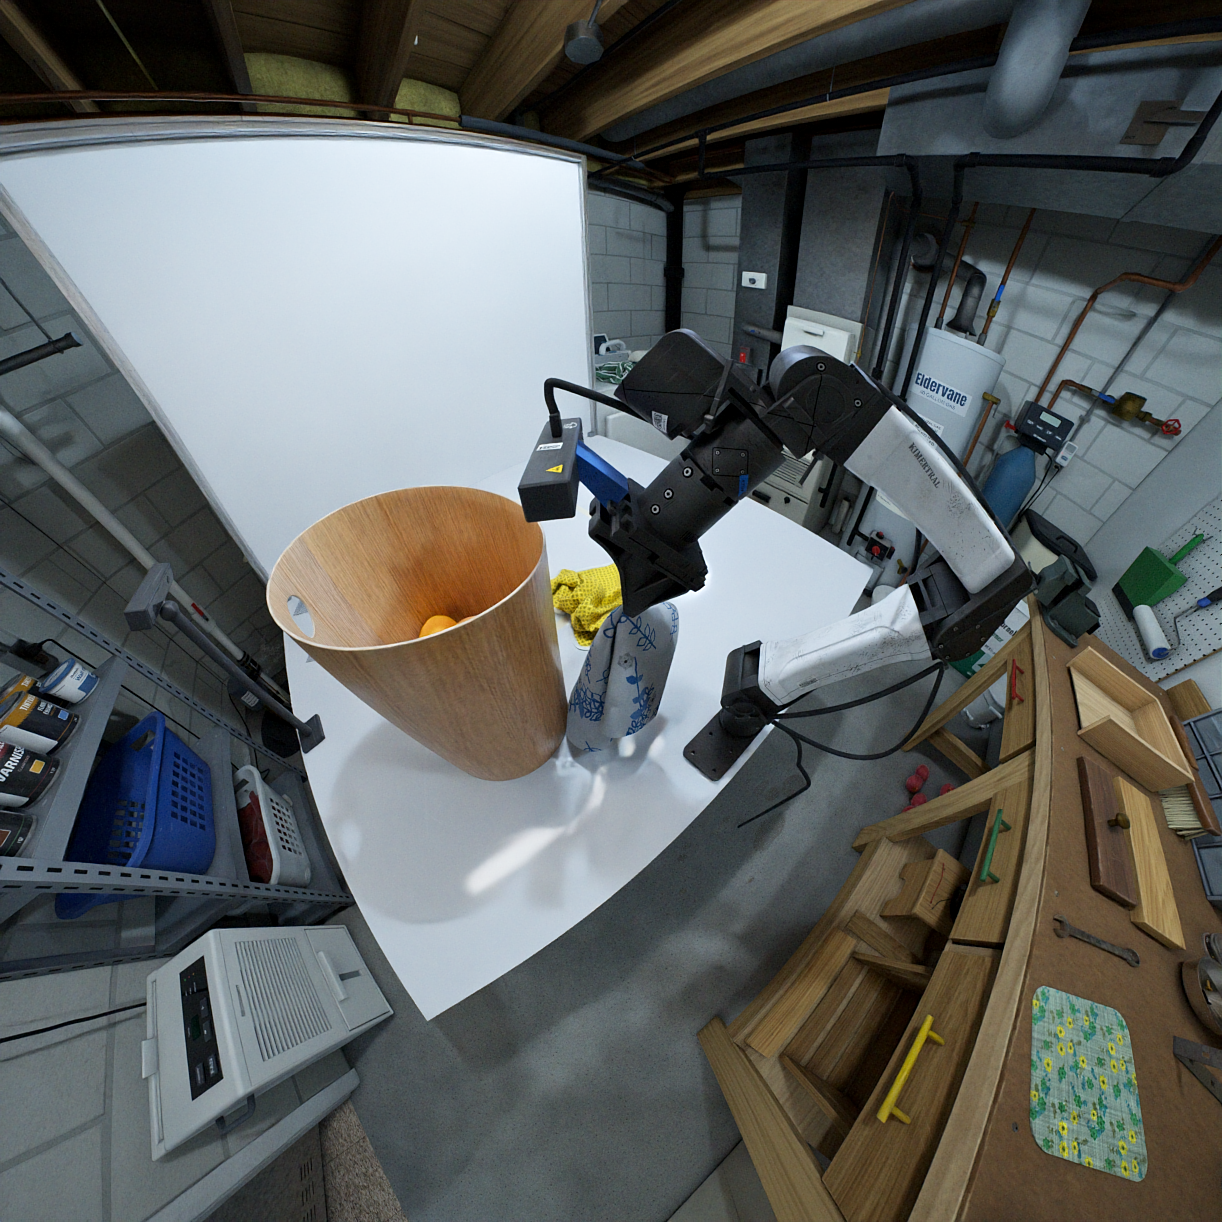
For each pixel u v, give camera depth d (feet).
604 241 4.332
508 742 1.215
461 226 1.528
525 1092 1.466
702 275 5.329
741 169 1.859
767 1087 0.940
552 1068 1.669
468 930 1.058
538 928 1.097
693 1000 2.193
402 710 0.840
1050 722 1.104
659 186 3.638
